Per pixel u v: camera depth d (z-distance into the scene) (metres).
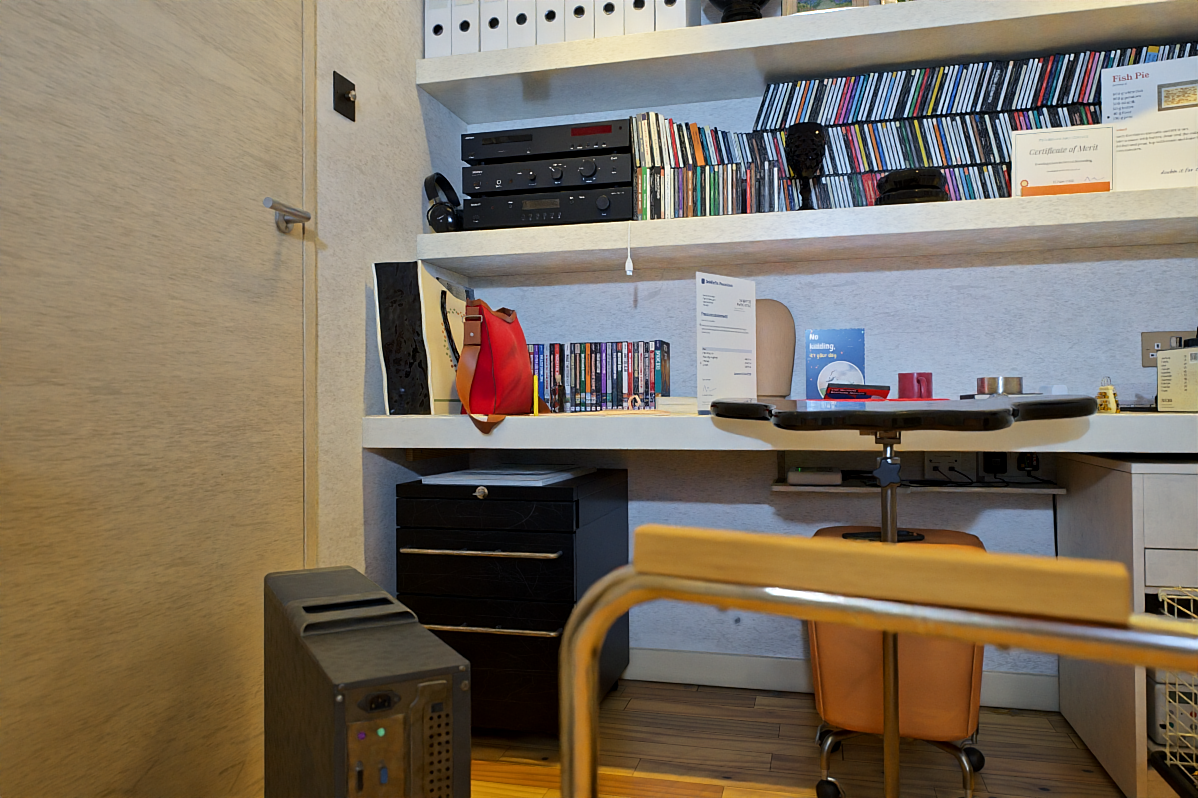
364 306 1.944
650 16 2.084
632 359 2.241
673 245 2.033
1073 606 0.391
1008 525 2.149
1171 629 0.383
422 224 2.233
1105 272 2.099
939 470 2.165
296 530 1.662
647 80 2.190
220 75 1.463
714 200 2.019
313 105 1.729
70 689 1.159
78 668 1.172
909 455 2.209
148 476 1.297
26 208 1.102
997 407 1.334
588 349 2.271
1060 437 1.568
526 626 1.860
